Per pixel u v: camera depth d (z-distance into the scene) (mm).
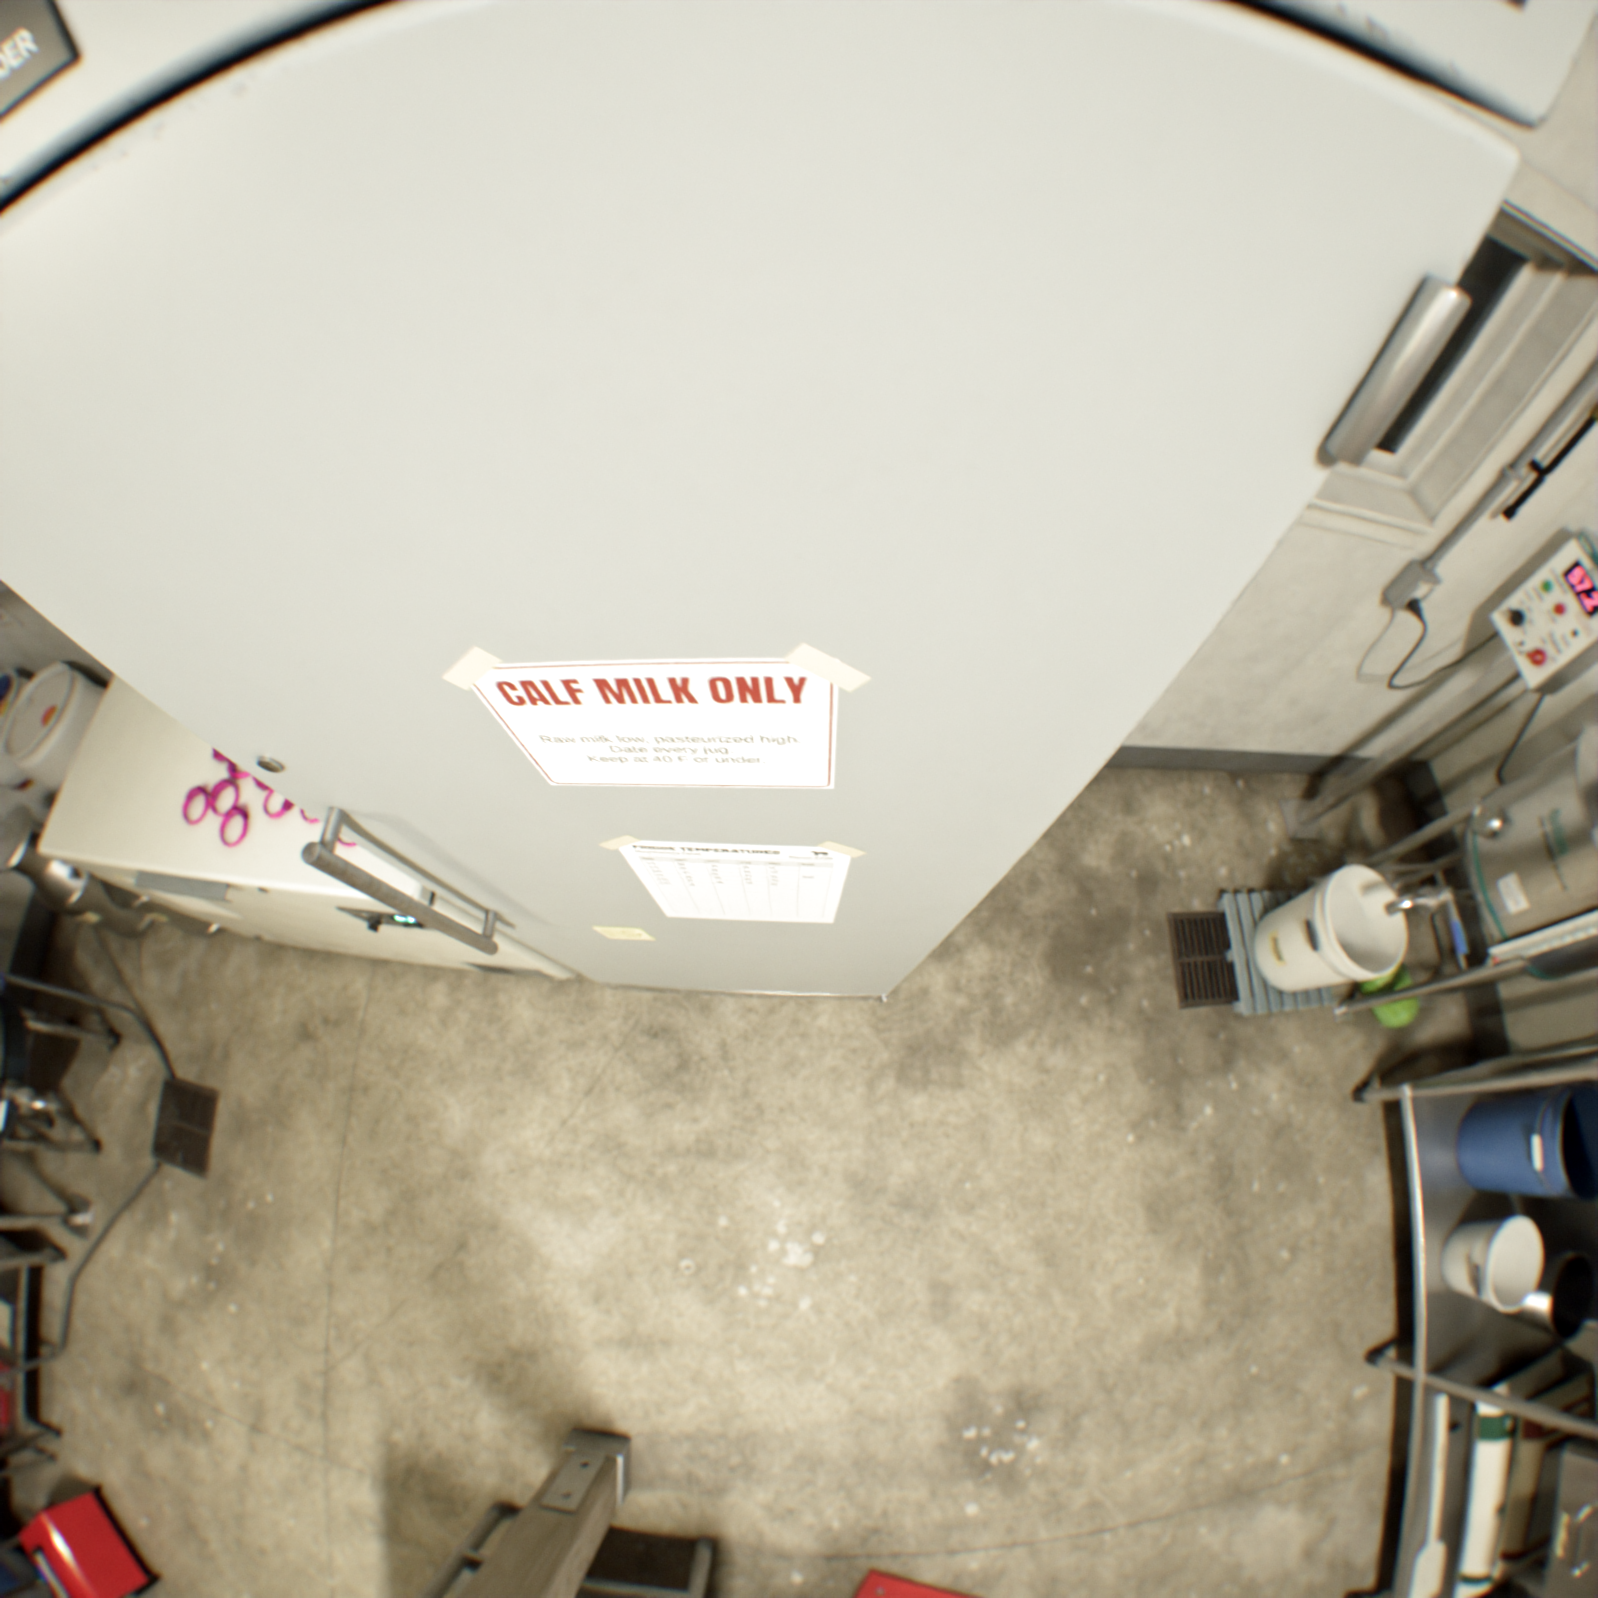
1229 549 229
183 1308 1184
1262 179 106
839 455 209
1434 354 125
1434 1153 1174
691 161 122
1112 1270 1334
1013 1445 1134
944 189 126
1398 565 1067
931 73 100
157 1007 1618
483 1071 1596
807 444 205
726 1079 1599
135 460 181
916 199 130
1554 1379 714
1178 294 142
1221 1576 855
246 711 368
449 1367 1218
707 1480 1112
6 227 85
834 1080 1596
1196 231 124
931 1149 1508
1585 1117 913
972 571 257
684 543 249
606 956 1123
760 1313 1325
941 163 120
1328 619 1259
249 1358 1149
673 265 148
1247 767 1951
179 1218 1314
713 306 160
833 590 272
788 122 113
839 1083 1592
